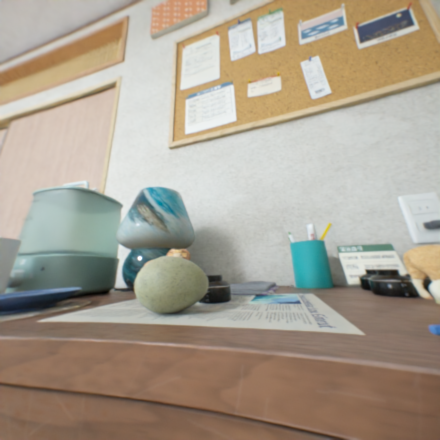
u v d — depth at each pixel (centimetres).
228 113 71.4
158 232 40.5
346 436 8.3
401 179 50.1
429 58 55.5
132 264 40.4
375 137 54.9
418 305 20.9
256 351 10.0
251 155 65.2
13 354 14.6
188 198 67.9
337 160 56.2
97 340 12.9
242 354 10.2
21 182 103.8
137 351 11.9
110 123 96.1
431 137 50.9
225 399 9.9
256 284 42.6
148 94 90.7
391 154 52.4
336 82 61.9
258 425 9.9
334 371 8.9
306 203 55.5
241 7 87.3
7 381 14.1
